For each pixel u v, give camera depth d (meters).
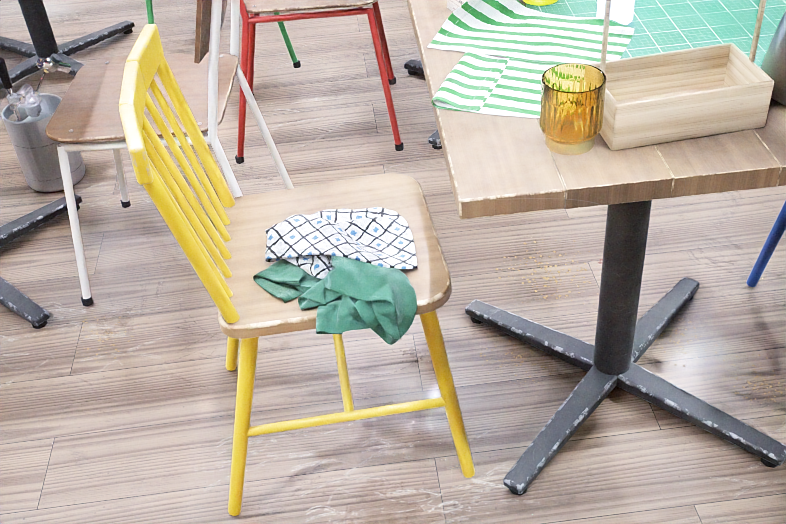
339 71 3.132
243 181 2.640
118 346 2.133
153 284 2.302
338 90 3.027
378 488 1.772
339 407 1.940
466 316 2.135
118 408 1.981
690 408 1.812
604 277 1.750
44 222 2.500
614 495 1.725
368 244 1.621
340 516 1.728
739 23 1.528
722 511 1.684
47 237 2.488
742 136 1.268
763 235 2.295
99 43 3.427
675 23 1.544
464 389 1.957
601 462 1.786
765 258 2.083
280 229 1.598
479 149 1.287
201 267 1.405
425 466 1.805
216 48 1.874
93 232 2.492
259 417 1.934
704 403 1.822
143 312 2.221
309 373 2.024
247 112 2.952
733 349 1.998
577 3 1.632
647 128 1.249
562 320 2.103
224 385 2.013
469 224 2.410
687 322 2.072
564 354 1.951
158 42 1.561
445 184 2.562
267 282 1.562
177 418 1.947
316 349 2.082
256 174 2.665
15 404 2.011
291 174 2.653
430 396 1.948
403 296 1.505
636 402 1.898
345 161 2.688
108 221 2.528
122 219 2.531
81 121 2.044
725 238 2.295
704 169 1.213
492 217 2.427
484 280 2.230
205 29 1.863
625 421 1.861
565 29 1.549
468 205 1.200
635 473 1.761
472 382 1.971
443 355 1.609
